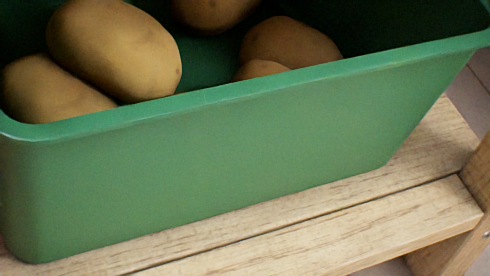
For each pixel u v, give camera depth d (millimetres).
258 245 552
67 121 388
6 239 494
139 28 530
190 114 430
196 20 620
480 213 613
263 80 433
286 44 603
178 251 535
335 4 647
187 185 497
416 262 704
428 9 563
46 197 436
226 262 538
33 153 398
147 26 537
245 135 476
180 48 642
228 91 423
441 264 674
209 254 539
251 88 428
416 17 574
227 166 499
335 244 566
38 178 418
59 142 398
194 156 470
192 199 516
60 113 514
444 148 646
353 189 599
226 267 536
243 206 559
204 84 624
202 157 475
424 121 659
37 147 395
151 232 530
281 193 569
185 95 415
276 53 602
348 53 644
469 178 623
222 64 642
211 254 539
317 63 593
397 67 487
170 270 525
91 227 488
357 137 546
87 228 487
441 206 608
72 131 385
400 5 585
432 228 594
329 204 586
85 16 521
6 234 487
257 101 449
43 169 412
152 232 531
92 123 391
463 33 539
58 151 404
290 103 467
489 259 743
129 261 522
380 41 610
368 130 545
